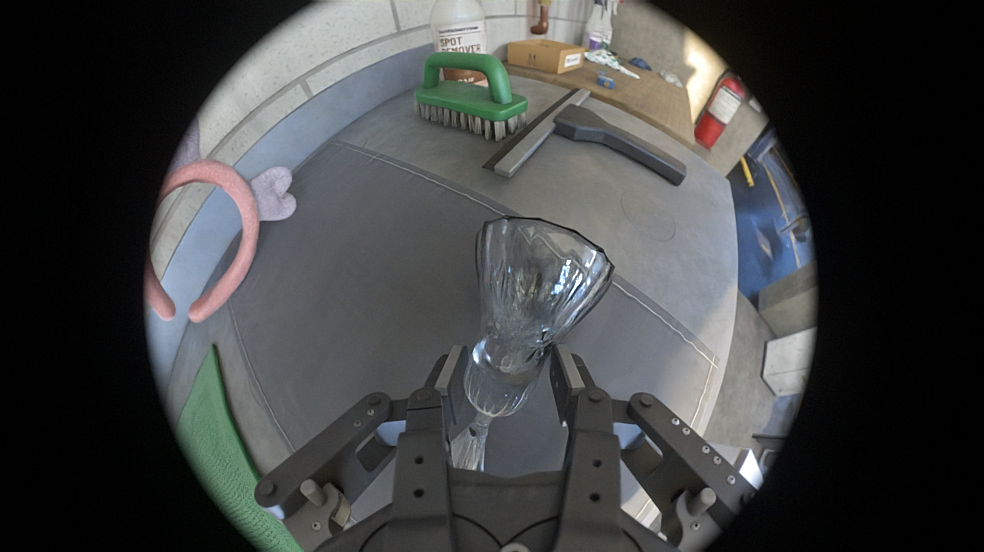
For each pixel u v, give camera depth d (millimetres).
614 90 330
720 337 122
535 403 122
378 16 157
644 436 56
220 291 144
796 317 573
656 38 374
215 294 140
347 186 203
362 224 179
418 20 205
